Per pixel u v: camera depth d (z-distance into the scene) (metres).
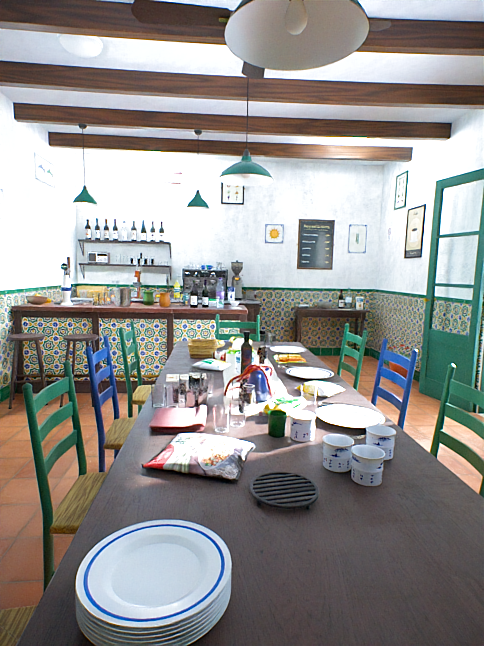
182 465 1.197
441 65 3.438
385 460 1.326
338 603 0.756
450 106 3.835
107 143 5.352
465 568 0.856
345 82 3.715
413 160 5.568
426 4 2.685
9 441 3.267
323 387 1.987
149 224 6.422
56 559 1.973
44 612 0.727
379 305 6.567
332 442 1.308
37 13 2.696
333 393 1.981
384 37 2.836
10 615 1.100
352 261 6.683
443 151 4.852
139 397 2.913
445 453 3.217
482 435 1.626
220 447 1.288
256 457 1.322
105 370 2.382
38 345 4.084
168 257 6.501
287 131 4.601
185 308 4.462
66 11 2.704
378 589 0.791
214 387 2.097
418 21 2.837
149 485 1.140
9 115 4.335
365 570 0.839
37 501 2.447
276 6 1.201
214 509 1.033
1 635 1.043
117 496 1.084
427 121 4.662
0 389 4.162
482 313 4.081
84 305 4.544
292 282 6.667
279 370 2.489
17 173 4.498
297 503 1.068
